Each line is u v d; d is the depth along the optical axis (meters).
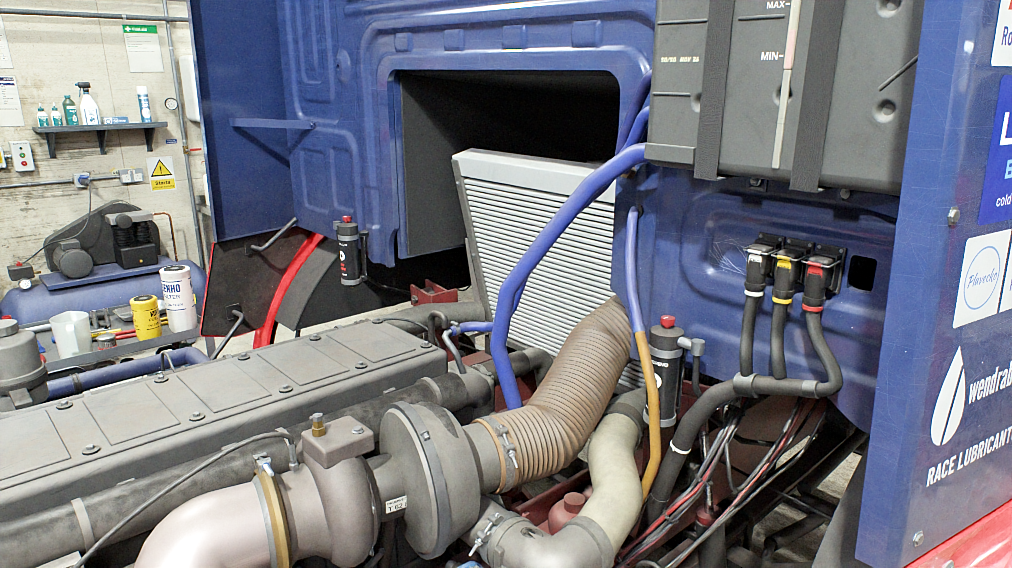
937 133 0.660
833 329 1.072
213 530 0.968
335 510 1.012
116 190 4.651
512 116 2.191
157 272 4.594
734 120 0.971
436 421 1.133
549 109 2.295
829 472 1.933
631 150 1.175
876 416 0.761
